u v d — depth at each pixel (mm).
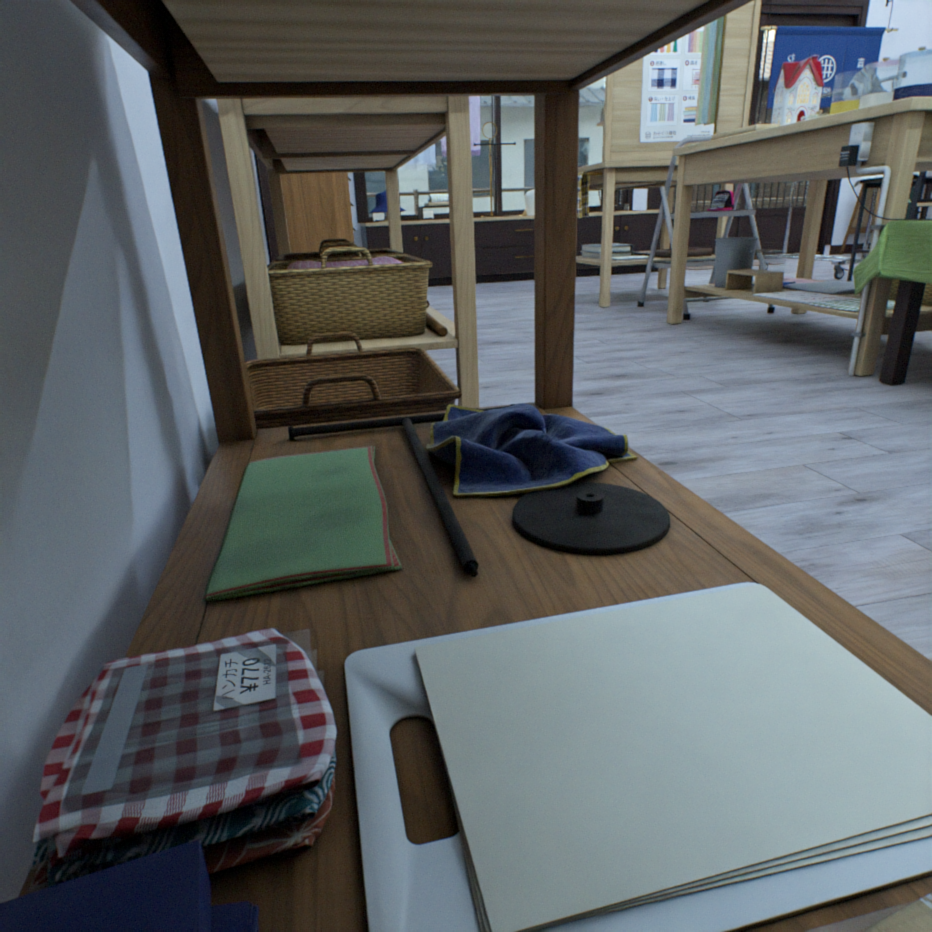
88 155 614
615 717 339
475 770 310
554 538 530
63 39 584
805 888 254
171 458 784
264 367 1294
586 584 474
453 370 2245
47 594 432
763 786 295
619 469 682
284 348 1448
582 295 4131
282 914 256
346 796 307
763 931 242
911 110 1650
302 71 648
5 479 396
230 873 273
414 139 1648
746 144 2300
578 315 3329
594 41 585
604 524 546
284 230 2473
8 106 459
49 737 413
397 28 519
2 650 371
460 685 367
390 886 262
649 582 472
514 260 5113
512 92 749
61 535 463
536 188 832
